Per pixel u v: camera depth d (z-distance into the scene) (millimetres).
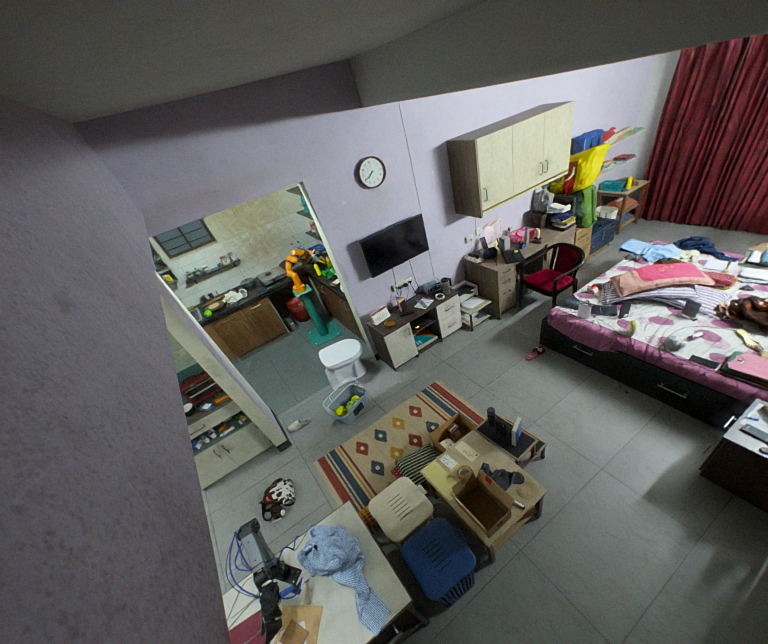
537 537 2281
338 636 1545
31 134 851
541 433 2868
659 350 2691
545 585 2077
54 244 511
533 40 1460
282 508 2844
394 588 1638
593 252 4781
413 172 3180
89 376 361
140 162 2097
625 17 1202
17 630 165
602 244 4817
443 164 3330
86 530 235
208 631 282
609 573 2059
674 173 4707
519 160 3349
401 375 3786
